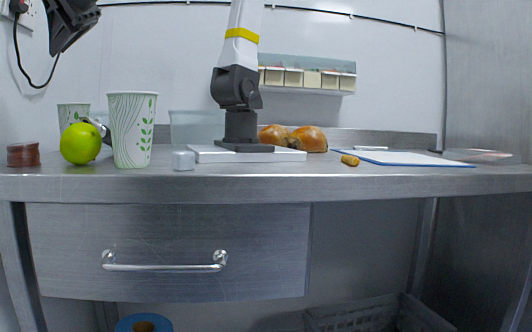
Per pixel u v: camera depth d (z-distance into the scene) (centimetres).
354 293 120.8
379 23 107.2
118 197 41.3
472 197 99.0
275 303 115.6
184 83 99.6
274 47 102.6
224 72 62.7
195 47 98.5
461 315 98.3
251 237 47.4
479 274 92.6
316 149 77.6
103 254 43.8
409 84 112.4
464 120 102.6
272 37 102.0
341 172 47.5
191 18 96.8
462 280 100.7
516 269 76.6
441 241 114.7
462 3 95.4
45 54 67.7
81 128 45.8
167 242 45.4
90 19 46.1
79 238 43.1
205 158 53.8
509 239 81.0
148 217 44.5
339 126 110.0
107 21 92.0
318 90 96.0
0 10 44.2
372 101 110.8
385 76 110.3
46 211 41.7
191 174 42.7
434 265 117.7
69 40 46.2
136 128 45.2
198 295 47.3
